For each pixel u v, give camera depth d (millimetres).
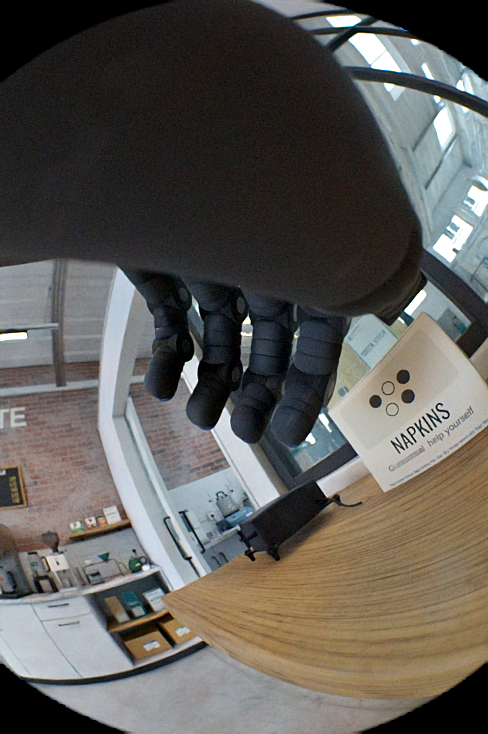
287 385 111
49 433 2090
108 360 1552
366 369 1509
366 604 52
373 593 57
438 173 3049
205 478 2805
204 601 137
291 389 107
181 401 3511
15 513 1264
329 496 340
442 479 106
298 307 103
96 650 524
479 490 61
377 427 178
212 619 97
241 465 516
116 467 1860
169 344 120
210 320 125
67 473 1937
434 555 52
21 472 1590
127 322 1111
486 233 2924
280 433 99
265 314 114
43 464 1821
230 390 129
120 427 1615
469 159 2354
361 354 1525
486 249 3376
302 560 145
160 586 1586
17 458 1648
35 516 1400
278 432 100
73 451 2144
